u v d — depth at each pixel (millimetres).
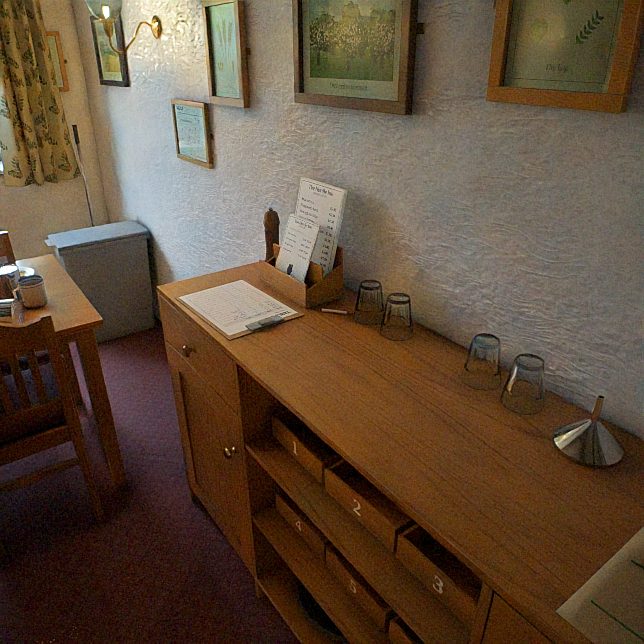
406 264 1373
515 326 1140
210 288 1593
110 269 2976
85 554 1790
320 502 1181
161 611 1605
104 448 1962
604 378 1000
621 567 720
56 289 1958
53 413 1763
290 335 1334
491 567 726
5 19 2859
